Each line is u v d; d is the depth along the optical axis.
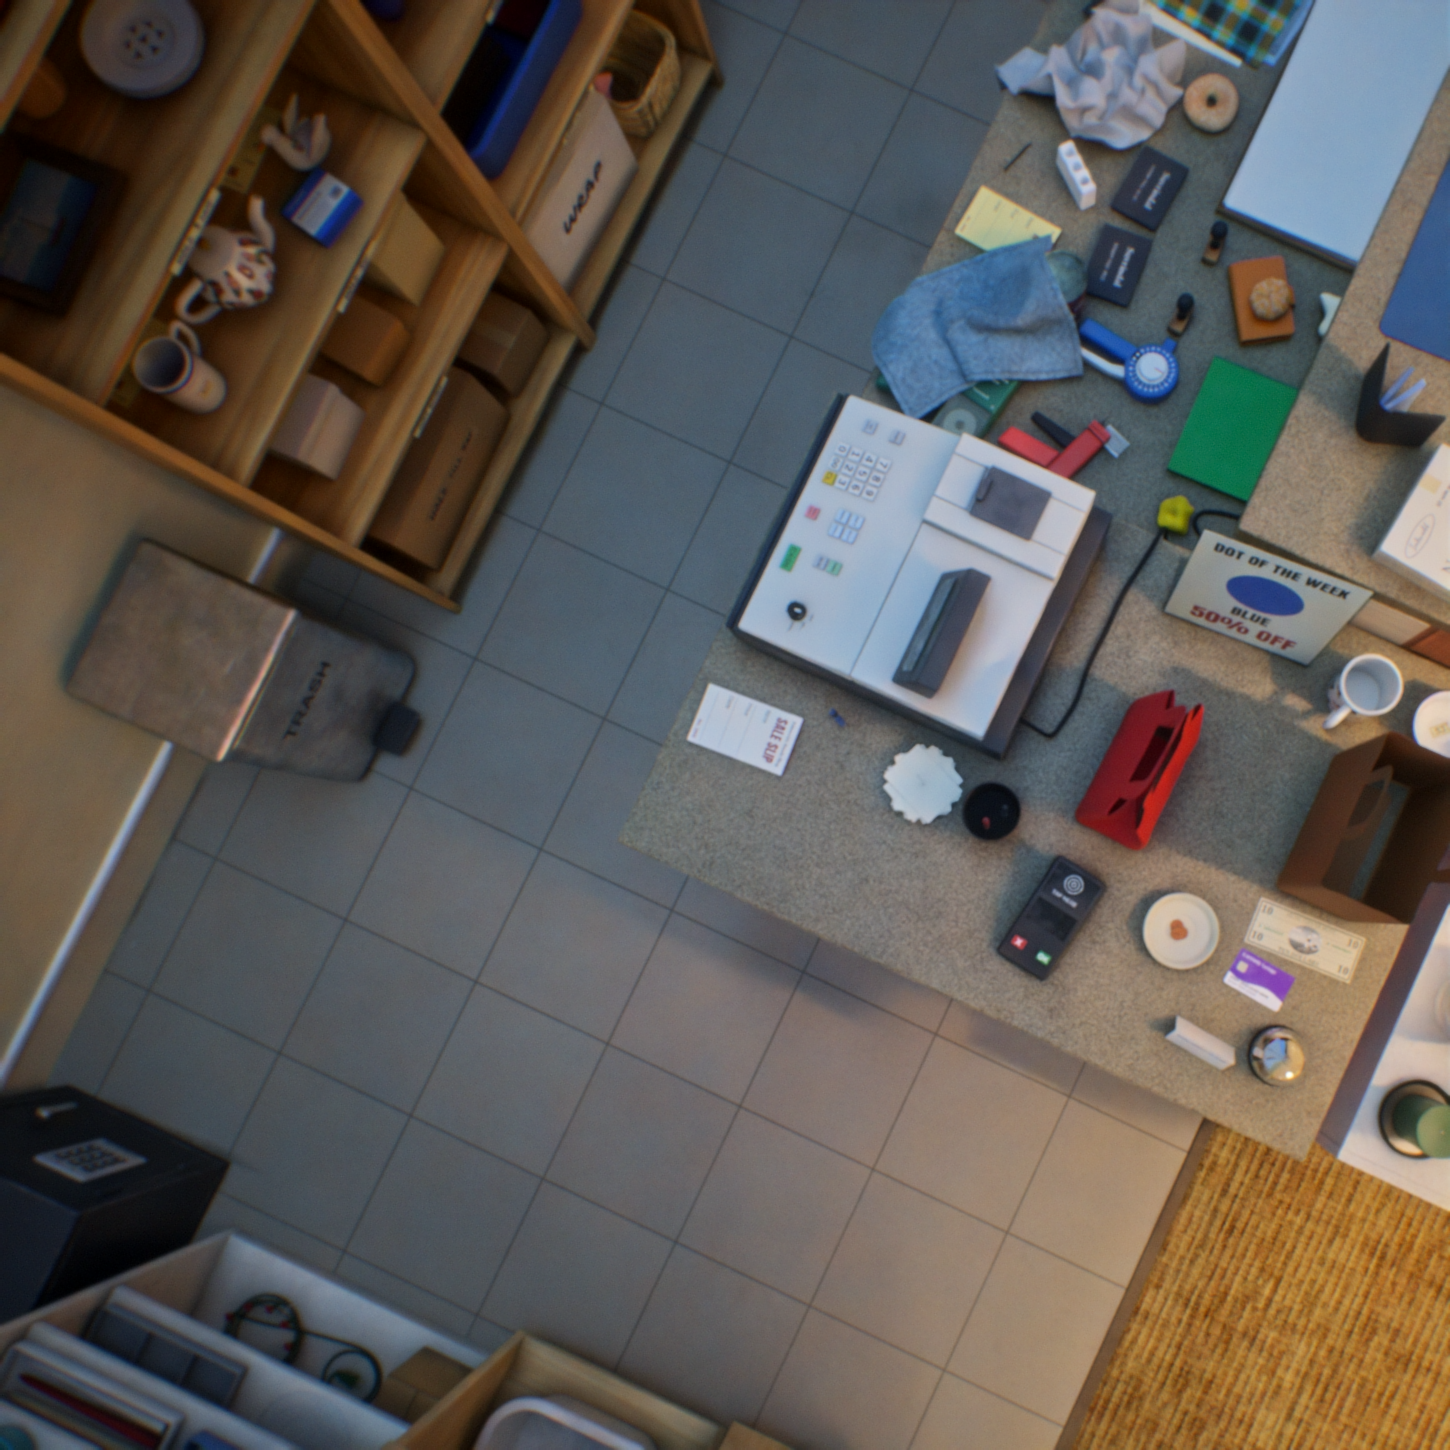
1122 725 1.783
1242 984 1.806
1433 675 1.835
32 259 1.642
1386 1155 1.885
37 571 2.110
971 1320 2.658
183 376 1.869
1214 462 1.978
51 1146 2.416
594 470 2.773
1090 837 1.821
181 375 1.959
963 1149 2.680
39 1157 2.343
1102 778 1.741
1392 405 1.589
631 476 2.772
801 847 1.820
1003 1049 2.693
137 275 1.648
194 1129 2.685
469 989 2.703
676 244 2.805
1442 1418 2.644
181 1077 2.692
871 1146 2.681
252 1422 2.263
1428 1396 2.647
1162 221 2.022
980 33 2.835
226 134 1.660
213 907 2.714
